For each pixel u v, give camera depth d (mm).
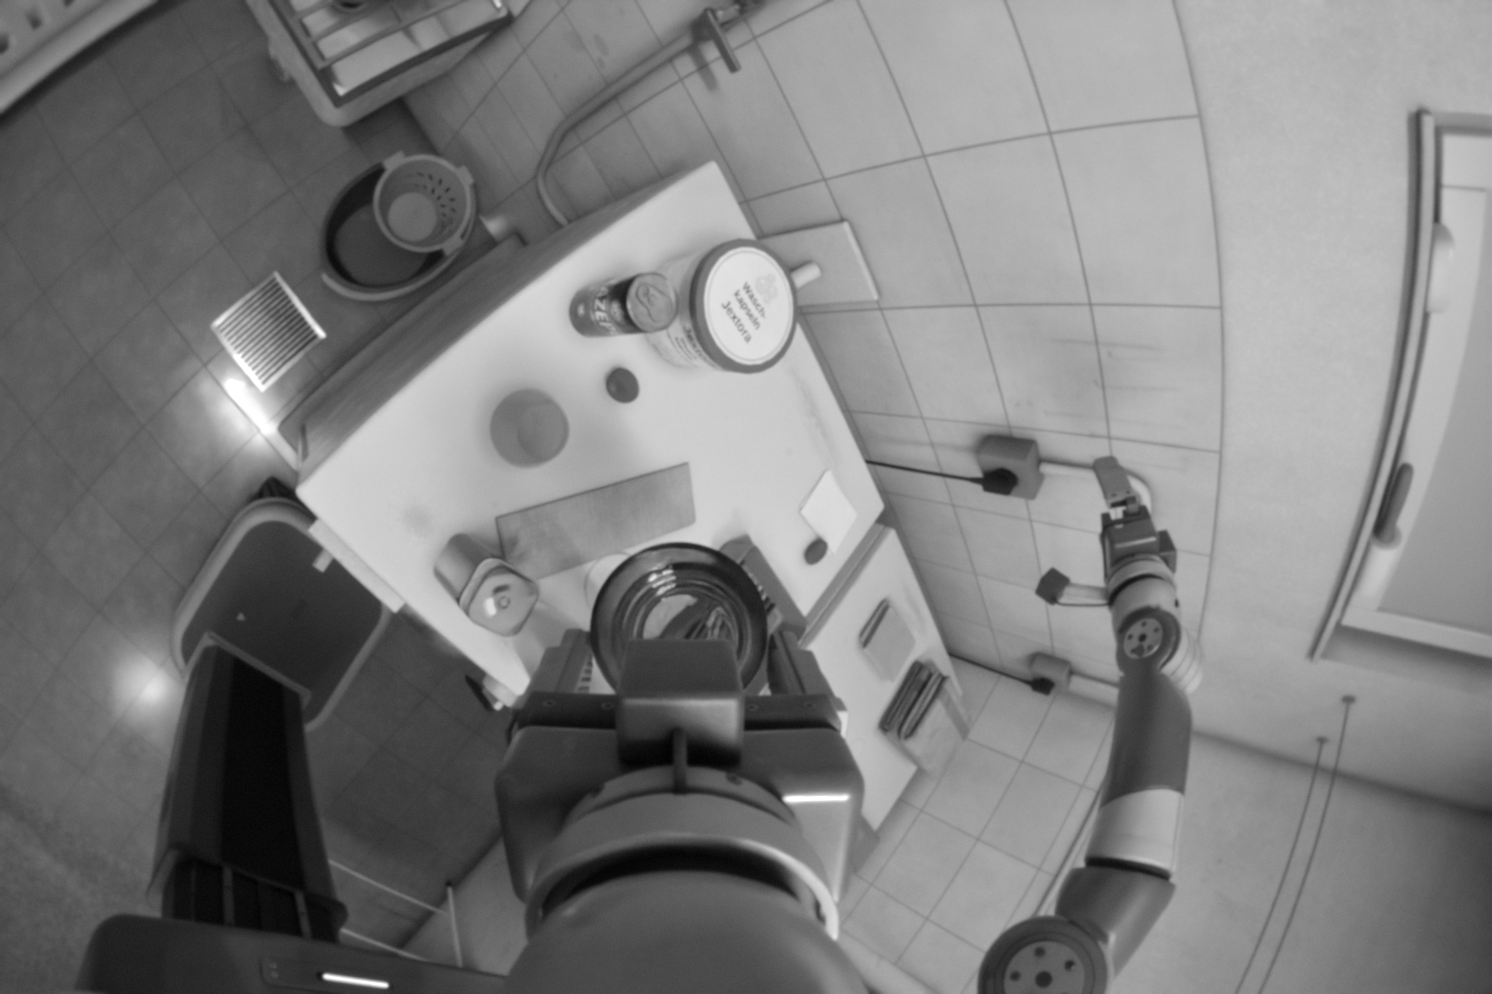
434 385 491
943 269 693
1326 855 657
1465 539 414
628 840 102
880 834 1189
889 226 696
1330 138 300
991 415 817
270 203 1021
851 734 1020
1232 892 727
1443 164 250
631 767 138
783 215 792
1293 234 380
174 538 984
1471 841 463
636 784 123
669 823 105
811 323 926
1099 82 412
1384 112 249
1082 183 497
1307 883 647
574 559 608
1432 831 535
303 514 1019
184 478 990
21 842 646
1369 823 637
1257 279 435
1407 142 248
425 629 676
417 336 835
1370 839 617
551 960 79
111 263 797
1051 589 506
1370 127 266
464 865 1558
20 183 593
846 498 899
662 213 617
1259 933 642
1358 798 683
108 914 790
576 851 102
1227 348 506
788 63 599
